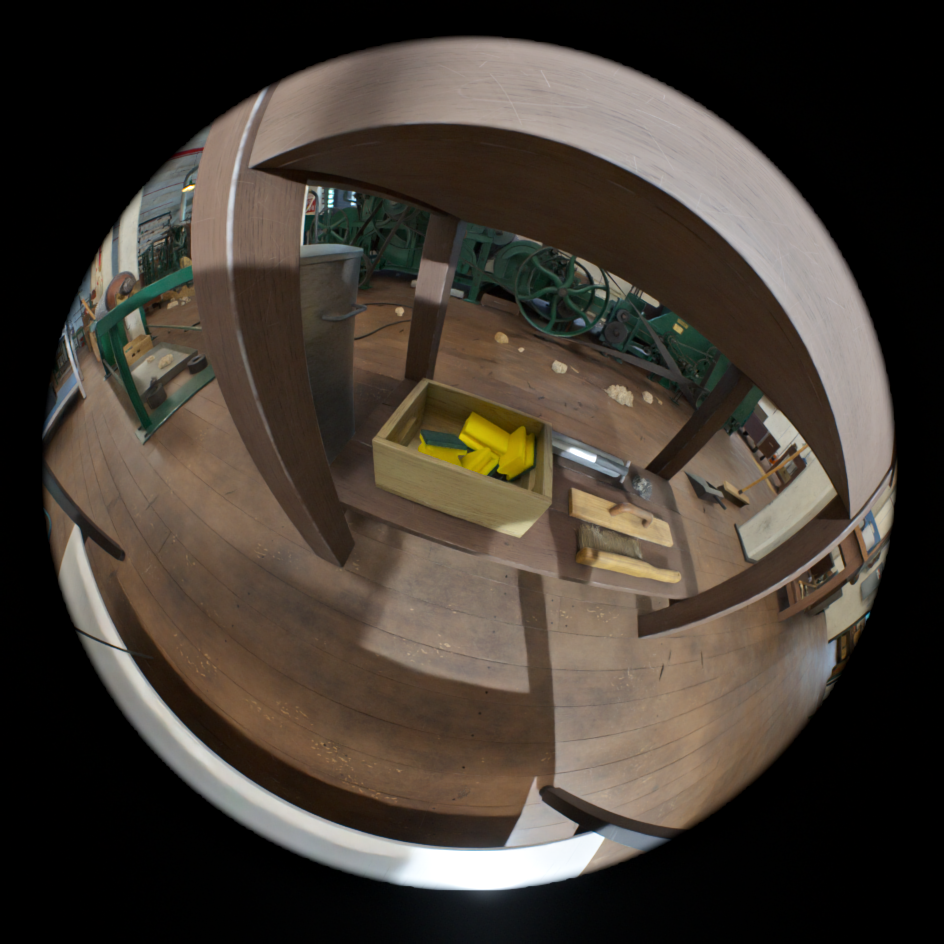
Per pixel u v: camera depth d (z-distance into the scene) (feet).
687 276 0.414
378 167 0.307
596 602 1.985
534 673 1.483
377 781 0.670
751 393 6.533
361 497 1.457
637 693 1.363
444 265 1.580
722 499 3.978
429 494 1.430
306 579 1.557
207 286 0.292
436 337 2.133
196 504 1.511
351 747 0.827
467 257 6.724
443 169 0.322
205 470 1.752
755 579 0.872
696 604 1.326
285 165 0.171
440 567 1.933
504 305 7.651
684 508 3.289
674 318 6.300
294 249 0.409
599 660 1.598
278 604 1.353
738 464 6.192
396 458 1.273
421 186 0.501
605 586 1.457
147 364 2.290
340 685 1.136
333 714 0.968
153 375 2.188
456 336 5.154
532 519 1.365
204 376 2.521
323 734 0.831
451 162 0.274
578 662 1.576
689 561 1.722
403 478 1.383
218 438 2.037
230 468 1.886
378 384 3.324
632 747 0.948
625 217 0.294
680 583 1.541
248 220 0.226
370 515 1.420
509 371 4.552
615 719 1.194
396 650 1.423
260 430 0.647
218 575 1.264
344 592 1.594
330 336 1.402
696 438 2.000
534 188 0.341
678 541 1.859
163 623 0.710
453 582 1.875
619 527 1.721
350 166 0.276
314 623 1.369
